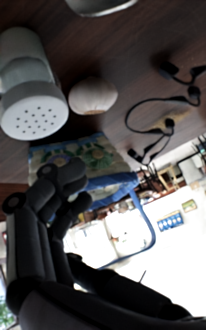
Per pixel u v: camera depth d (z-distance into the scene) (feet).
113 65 0.625
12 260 0.175
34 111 0.312
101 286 0.253
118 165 0.908
